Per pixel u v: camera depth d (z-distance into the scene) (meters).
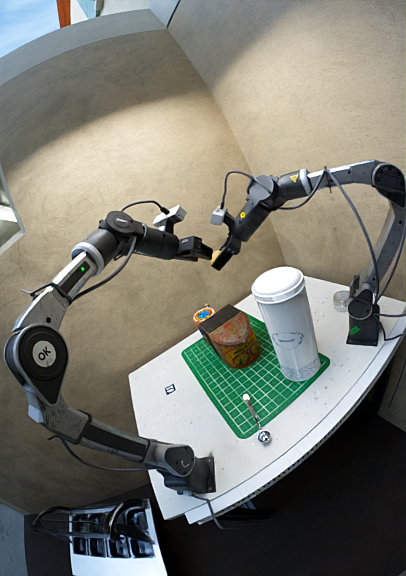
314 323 0.600
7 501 0.510
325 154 0.494
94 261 0.271
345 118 0.356
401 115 0.220
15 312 0.565
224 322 0.579
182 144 0.690
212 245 0.843
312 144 0.507
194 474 0.293
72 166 0.550
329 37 0.179
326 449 0.851
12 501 0.539
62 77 0.384
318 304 0.665
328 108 0.372
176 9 0.303
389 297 0.557
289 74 0.368
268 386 0.483
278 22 0.217
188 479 0.272
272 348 0.593
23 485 0.611
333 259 0.727
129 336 0.784
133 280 0.745
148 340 0.821
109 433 0.204
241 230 0.455
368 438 0.761
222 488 0.292
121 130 0.583
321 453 0.846
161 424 0.503
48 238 0.578
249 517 0.473
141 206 0.695
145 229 0.360
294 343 0.395
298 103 0.433
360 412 0.928
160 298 0.804
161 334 0.838
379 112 0.264
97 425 0.194
